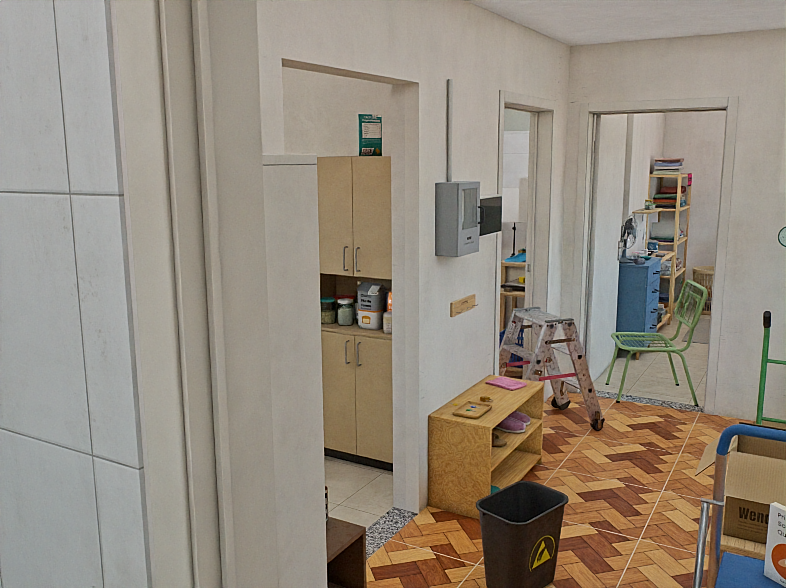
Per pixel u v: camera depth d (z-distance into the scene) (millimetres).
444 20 3504
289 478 1279
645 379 5944
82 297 939
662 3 3775
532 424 4185
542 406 4248
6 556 1134
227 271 919
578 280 5447
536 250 5211
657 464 4305
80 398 975
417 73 3320
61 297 961
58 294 963
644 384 5814
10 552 1126
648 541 3446
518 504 3222
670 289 7797
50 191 937
